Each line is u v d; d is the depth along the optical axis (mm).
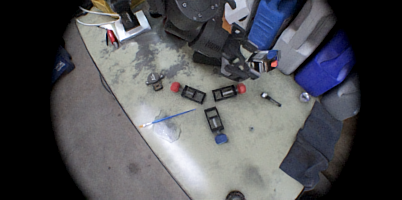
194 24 170
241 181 381
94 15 677
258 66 288
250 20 508
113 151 1303
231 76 260
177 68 524
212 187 377
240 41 298
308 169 367
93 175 1211
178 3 144
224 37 229
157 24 617
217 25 218
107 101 1505
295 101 466
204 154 411
